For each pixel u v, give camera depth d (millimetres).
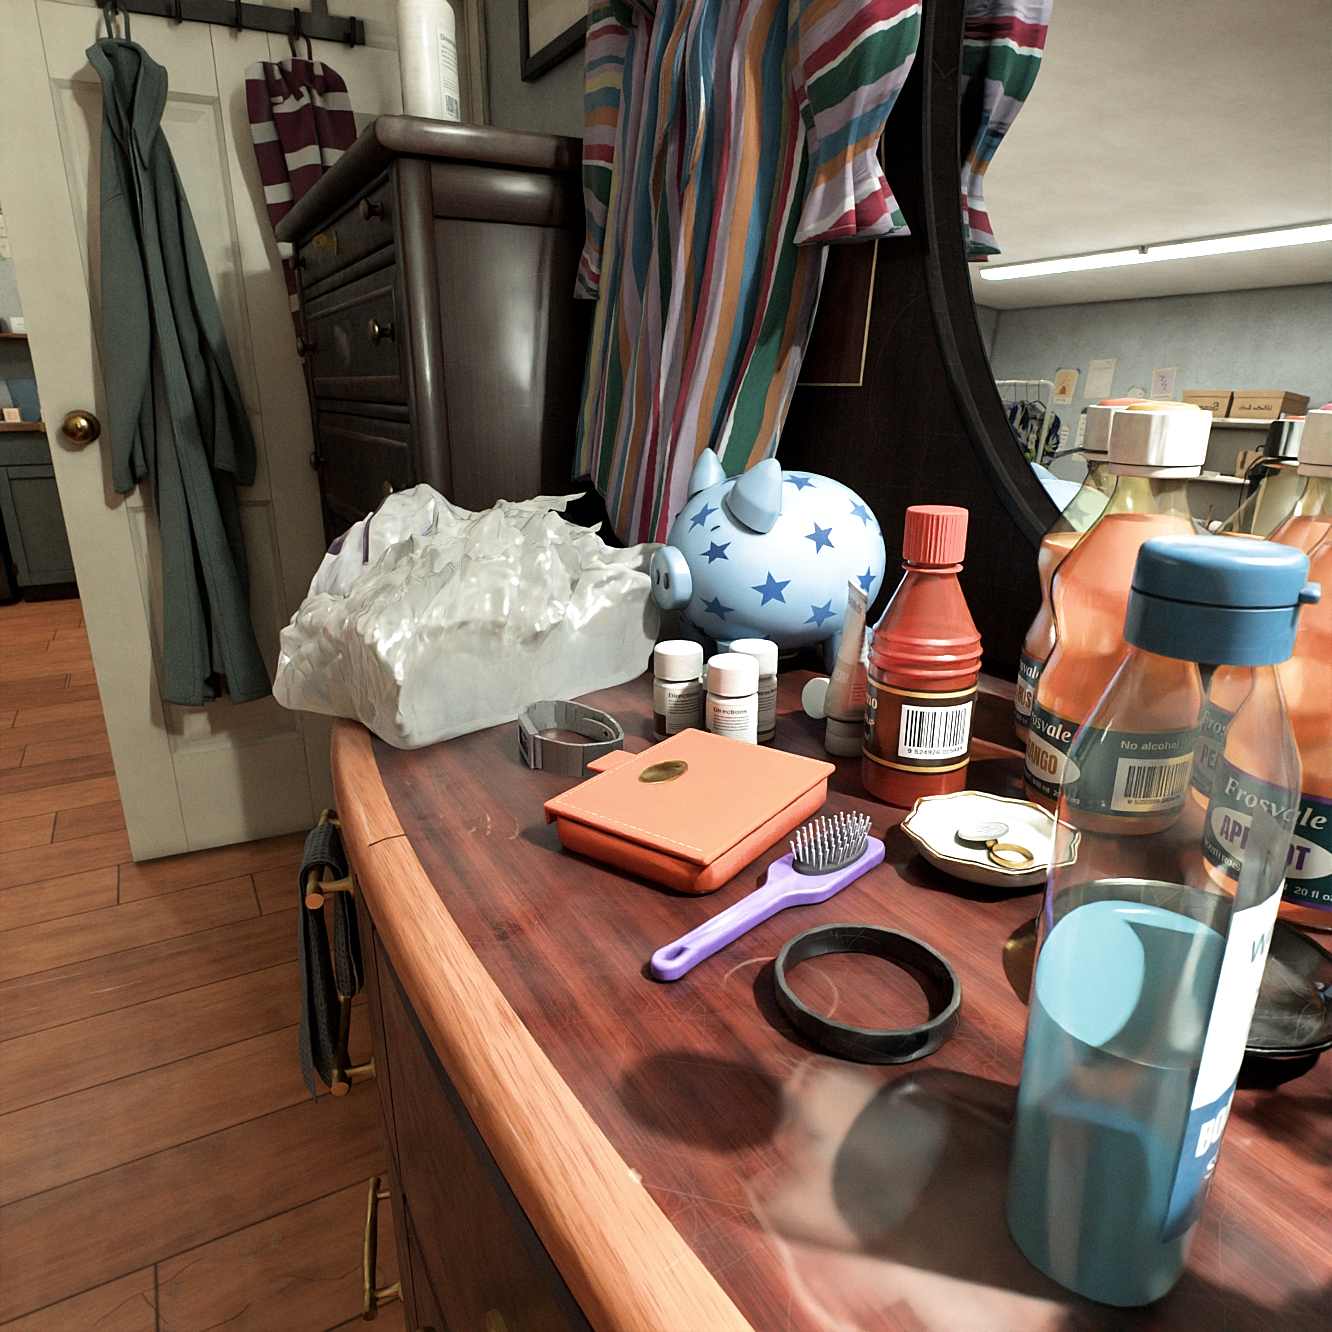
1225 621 192
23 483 4368
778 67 801
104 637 1910
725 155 828
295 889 1971
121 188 1615
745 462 884
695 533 669
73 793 2433
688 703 577
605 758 508
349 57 1809
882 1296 233
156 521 1897
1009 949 375
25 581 4470
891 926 391
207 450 1855
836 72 728
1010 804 466
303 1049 744
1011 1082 304
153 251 1640
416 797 513
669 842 413
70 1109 1375
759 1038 325
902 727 484
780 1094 299
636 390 982
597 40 1029
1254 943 197
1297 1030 318
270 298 1866
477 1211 350
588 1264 248
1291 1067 311
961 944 379
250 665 1880
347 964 706
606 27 1006
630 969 363
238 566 1934
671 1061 314
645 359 966
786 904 402
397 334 1121
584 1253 251
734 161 820
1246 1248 246
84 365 1765
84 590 1870
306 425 1960
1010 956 371
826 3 718
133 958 1735
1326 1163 272
